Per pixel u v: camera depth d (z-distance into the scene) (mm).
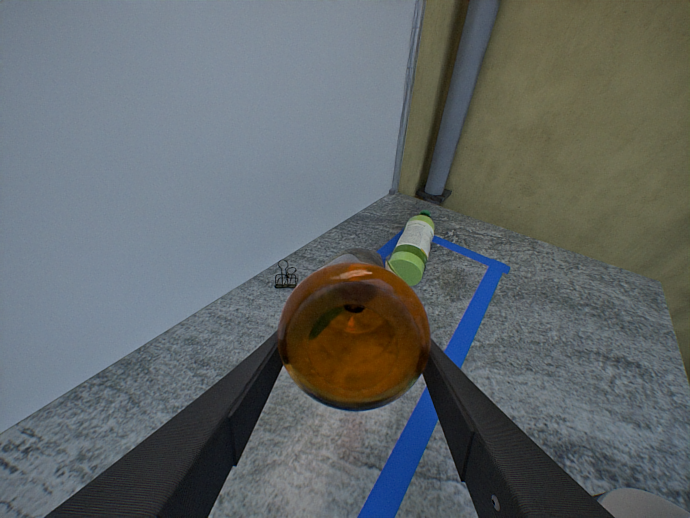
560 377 352
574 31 664
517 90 809
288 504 250
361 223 687
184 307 419
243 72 327
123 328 355
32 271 256
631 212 777
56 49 207
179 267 380
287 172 461
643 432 299
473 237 633
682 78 590
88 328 320
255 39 321
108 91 241
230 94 327
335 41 415
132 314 356
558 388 340
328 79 439
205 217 376
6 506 247
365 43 467
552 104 770
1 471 269
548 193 902
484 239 626
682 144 641
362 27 445
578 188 836
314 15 367
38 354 291
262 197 442
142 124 272
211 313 441
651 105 642
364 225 678
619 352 382
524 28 725
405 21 525
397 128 697
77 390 336
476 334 408
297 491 258
